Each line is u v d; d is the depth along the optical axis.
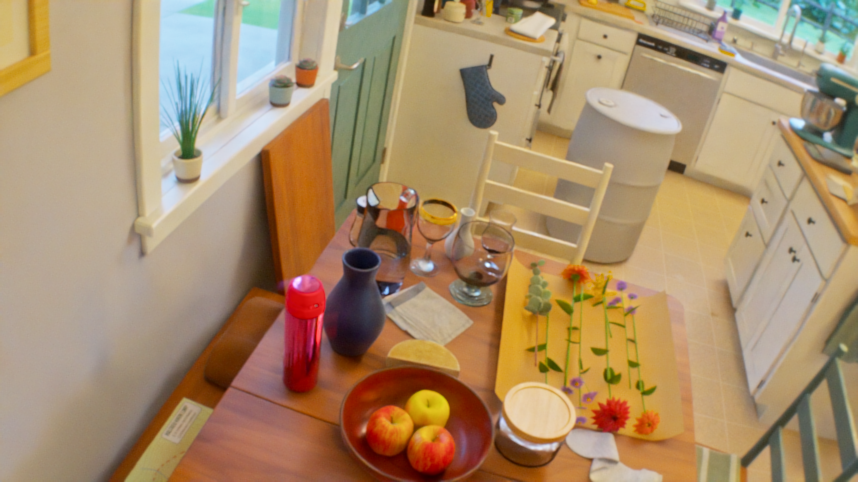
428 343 1.243
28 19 0.670
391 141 3.052
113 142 0.976
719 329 2.751
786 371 2.119
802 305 2.031
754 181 3.904
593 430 1.156
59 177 0.858
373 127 2.742
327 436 1.047
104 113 0.926
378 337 1.272
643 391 1.214
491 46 2.719
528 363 1.280
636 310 1.491
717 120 3.773
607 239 2.916
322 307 1.024
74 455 1.062
